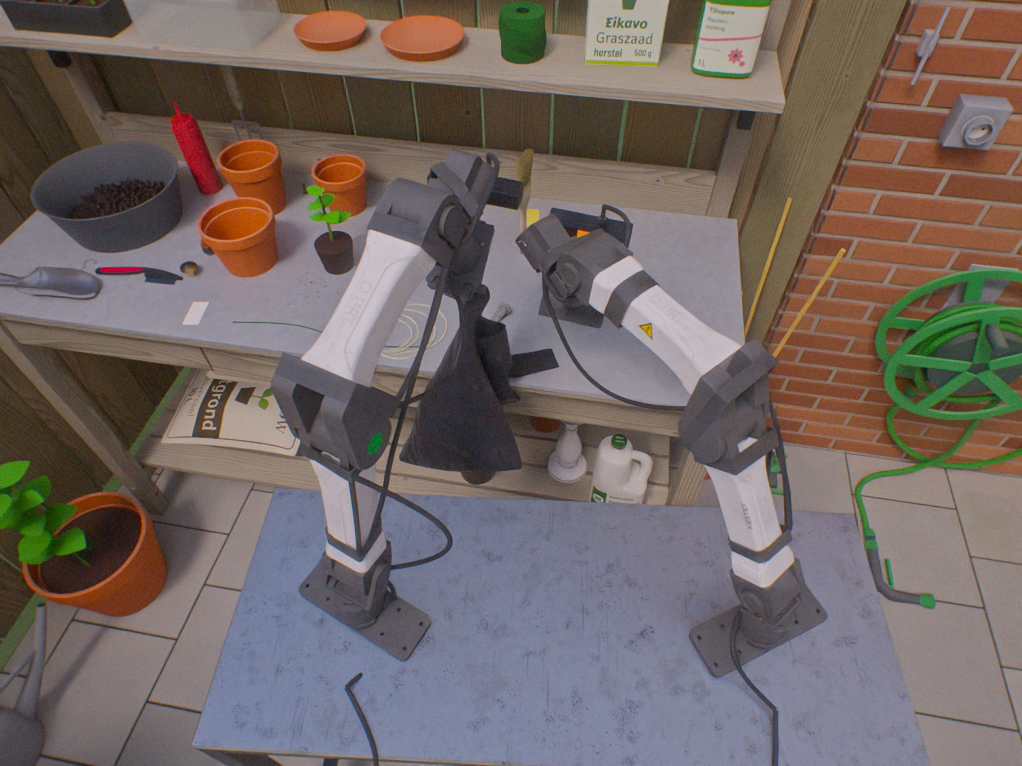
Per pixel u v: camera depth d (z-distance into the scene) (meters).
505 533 1.048
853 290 1.607
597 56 1.114
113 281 1.301
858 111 1.281
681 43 1.243
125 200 1.430
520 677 0.910
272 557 1.021
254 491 1.993
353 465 0.700
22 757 1.486
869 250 1.514
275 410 1.833
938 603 1.778
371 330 0.663
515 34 1.086
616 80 1.091
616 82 1.086
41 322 1.250
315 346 0.662
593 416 1.224
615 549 1.031
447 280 0.862
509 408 1.251
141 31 1.208
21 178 1.537
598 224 0.958
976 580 1.822
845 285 1.599
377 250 0.678
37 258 1.346
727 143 1.308
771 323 1.768
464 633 0.948
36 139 1.568
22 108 1.515
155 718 1.593
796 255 1.558
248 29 1.214
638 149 1.422
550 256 0.855
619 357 1.175
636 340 1.202
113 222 1.286
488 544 1.036
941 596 1.790
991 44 1.159
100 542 1.661
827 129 1.318
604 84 1.082
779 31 1.138
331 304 1.261
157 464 1.821
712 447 0.748
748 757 0.848
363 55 1.147
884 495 1.990
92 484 1.892
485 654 0.929
